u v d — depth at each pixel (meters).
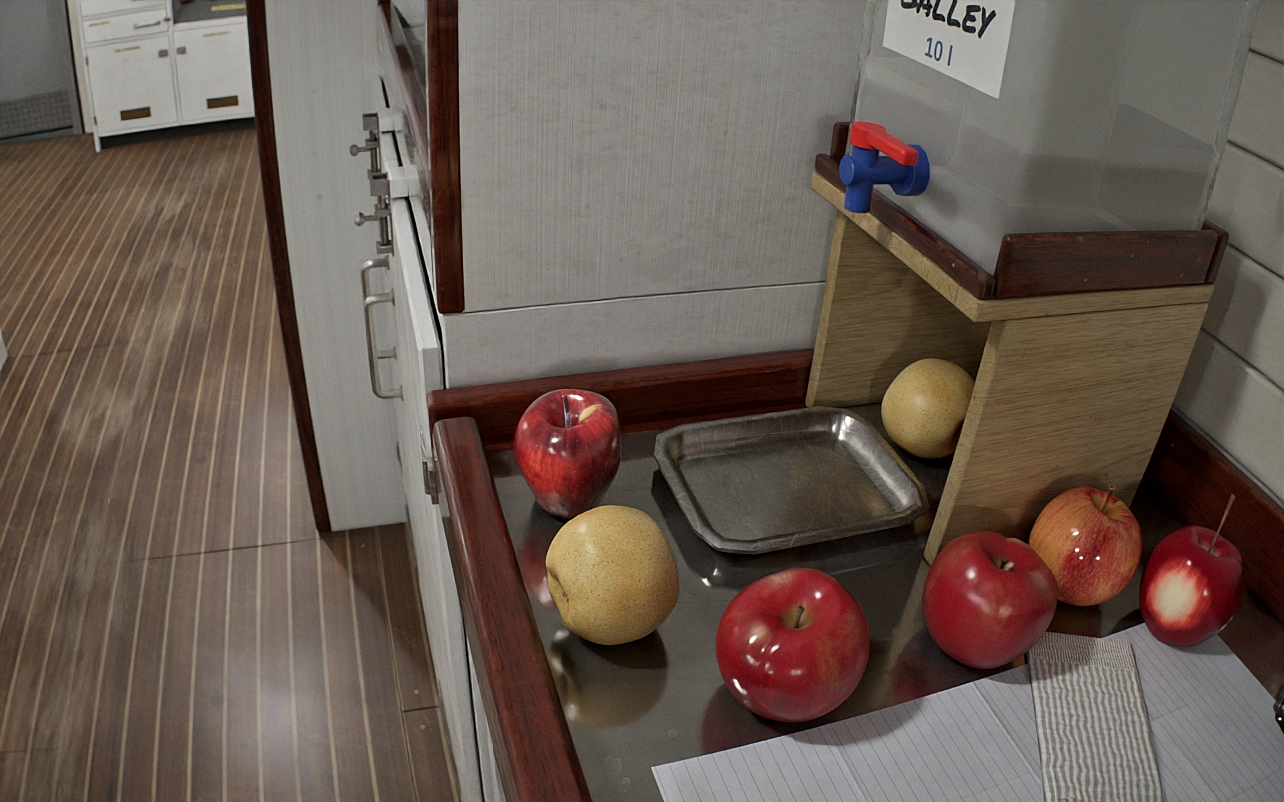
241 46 4.122
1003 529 0.623
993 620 0.501
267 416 2.291
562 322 0.715
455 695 0.930
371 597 1.790
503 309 0.696
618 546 0.511
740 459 0.718
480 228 0.653
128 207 3.502
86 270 2.991
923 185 0.555
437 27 0.564
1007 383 0.542
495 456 0.708
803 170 0.700
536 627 0.515
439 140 0.607
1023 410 0.560
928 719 0.510
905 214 0.565
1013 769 0.477
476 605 0.525
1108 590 0.554
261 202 3.537
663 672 0.538
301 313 1.655
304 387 1.740
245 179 3.768
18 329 2.622
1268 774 0.458
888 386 0.790
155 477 2.053
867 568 0.620
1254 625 0.569
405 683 1.614
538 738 0.446
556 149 0.636
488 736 0.946
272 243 1.565
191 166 3.926
